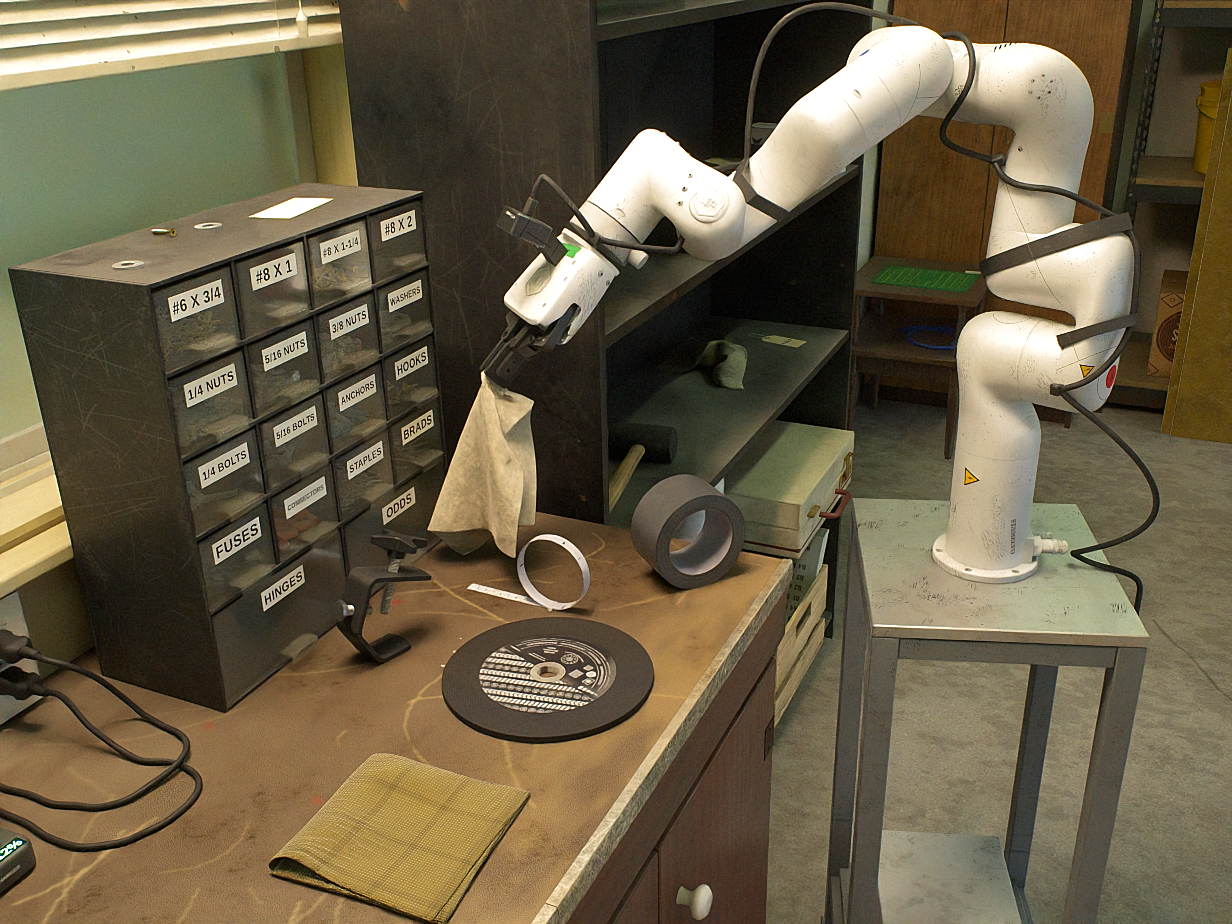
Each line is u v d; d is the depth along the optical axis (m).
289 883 0.914
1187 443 3.915
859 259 4.030
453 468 1.328
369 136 1.438
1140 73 4.187
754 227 1.326
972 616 1.359
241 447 1.082
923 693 2.671
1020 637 1.332
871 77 1.214
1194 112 4.162
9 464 1.227
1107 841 1.431
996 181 3.871
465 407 1.532
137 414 1.013
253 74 1.469
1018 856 1.828
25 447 1.242
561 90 1.310
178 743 1.077
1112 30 3.589
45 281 0.999
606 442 1.476
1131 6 3.563
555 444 1.493
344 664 1.189
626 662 1.168
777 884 2.146
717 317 2.677
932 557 1.488
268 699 1.137
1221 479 3.658
